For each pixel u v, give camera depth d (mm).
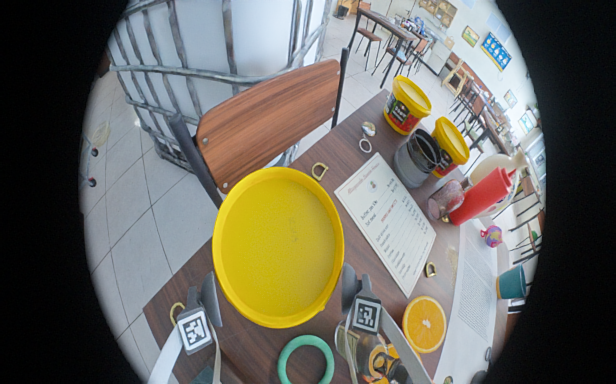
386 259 236
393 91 358
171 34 292
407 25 2437
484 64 2595
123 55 306
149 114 574
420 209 298
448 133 323
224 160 273
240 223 141
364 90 1917
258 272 127
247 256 130
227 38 290
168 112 529
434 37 3448
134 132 996
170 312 136
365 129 361
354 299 104
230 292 109
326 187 275
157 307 135
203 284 97
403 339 59
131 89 480
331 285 126
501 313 207
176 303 145
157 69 354
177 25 270
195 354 127
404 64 1722
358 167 309
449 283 234
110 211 658
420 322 166
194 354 126
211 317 87
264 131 317
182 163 881
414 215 286
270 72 414
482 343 171
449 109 2723
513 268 203
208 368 109
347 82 1911
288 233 147
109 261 526
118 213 684
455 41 3001
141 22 241
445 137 291
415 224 277
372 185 295
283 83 286
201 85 433
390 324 74
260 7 267
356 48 2689
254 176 154
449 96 3258
